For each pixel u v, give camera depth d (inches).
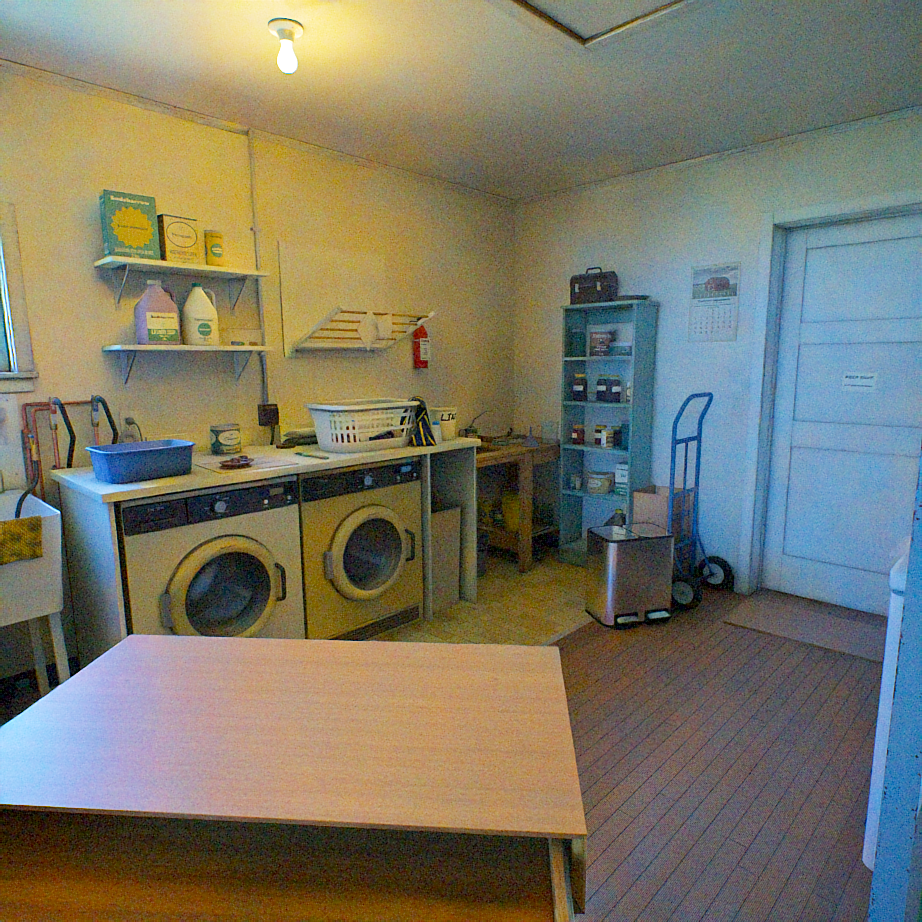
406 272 147.76
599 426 156.27
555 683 44.15
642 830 70.71
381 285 142.14
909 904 31.14
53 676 103.19
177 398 112.88
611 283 148.15
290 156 123.56
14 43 84.98
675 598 133.13
